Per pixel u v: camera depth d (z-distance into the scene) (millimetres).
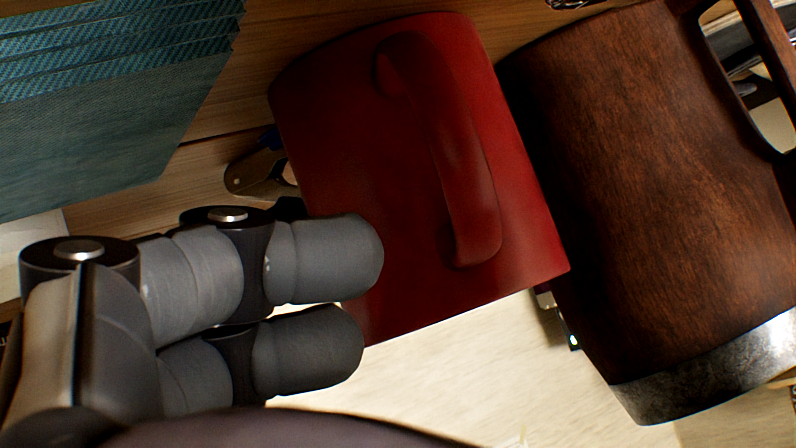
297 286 106
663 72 360
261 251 103
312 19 262
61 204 286
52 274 80
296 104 296
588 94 366
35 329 71
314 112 291
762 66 599
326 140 289
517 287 278
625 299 353
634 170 355
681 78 361
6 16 182
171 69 207
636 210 351
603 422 2778
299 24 262
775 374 337
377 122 282
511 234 282
